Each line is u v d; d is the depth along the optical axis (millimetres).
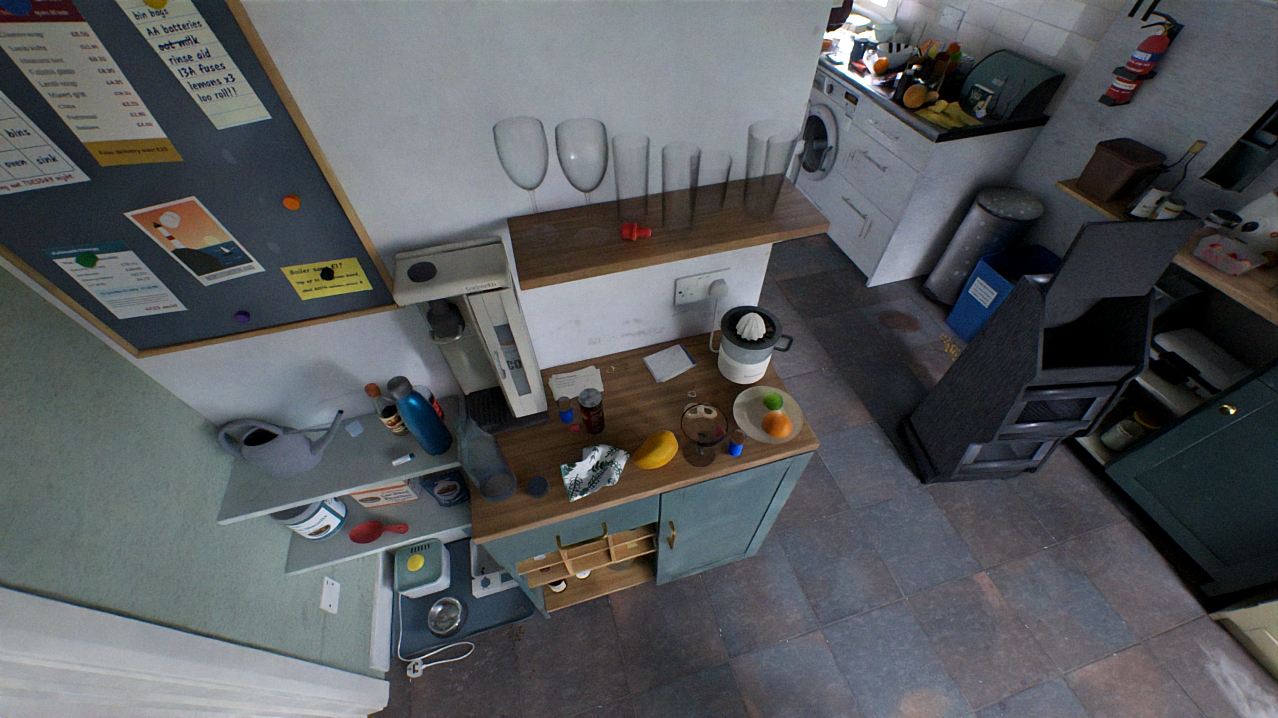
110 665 732
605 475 1020
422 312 944
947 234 2623
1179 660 1564
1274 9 1503
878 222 2583
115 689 784
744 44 781
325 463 1100
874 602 1689
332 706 1288
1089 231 1252
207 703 946
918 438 1990
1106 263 1317
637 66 761
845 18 2926
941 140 2106
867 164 2566
